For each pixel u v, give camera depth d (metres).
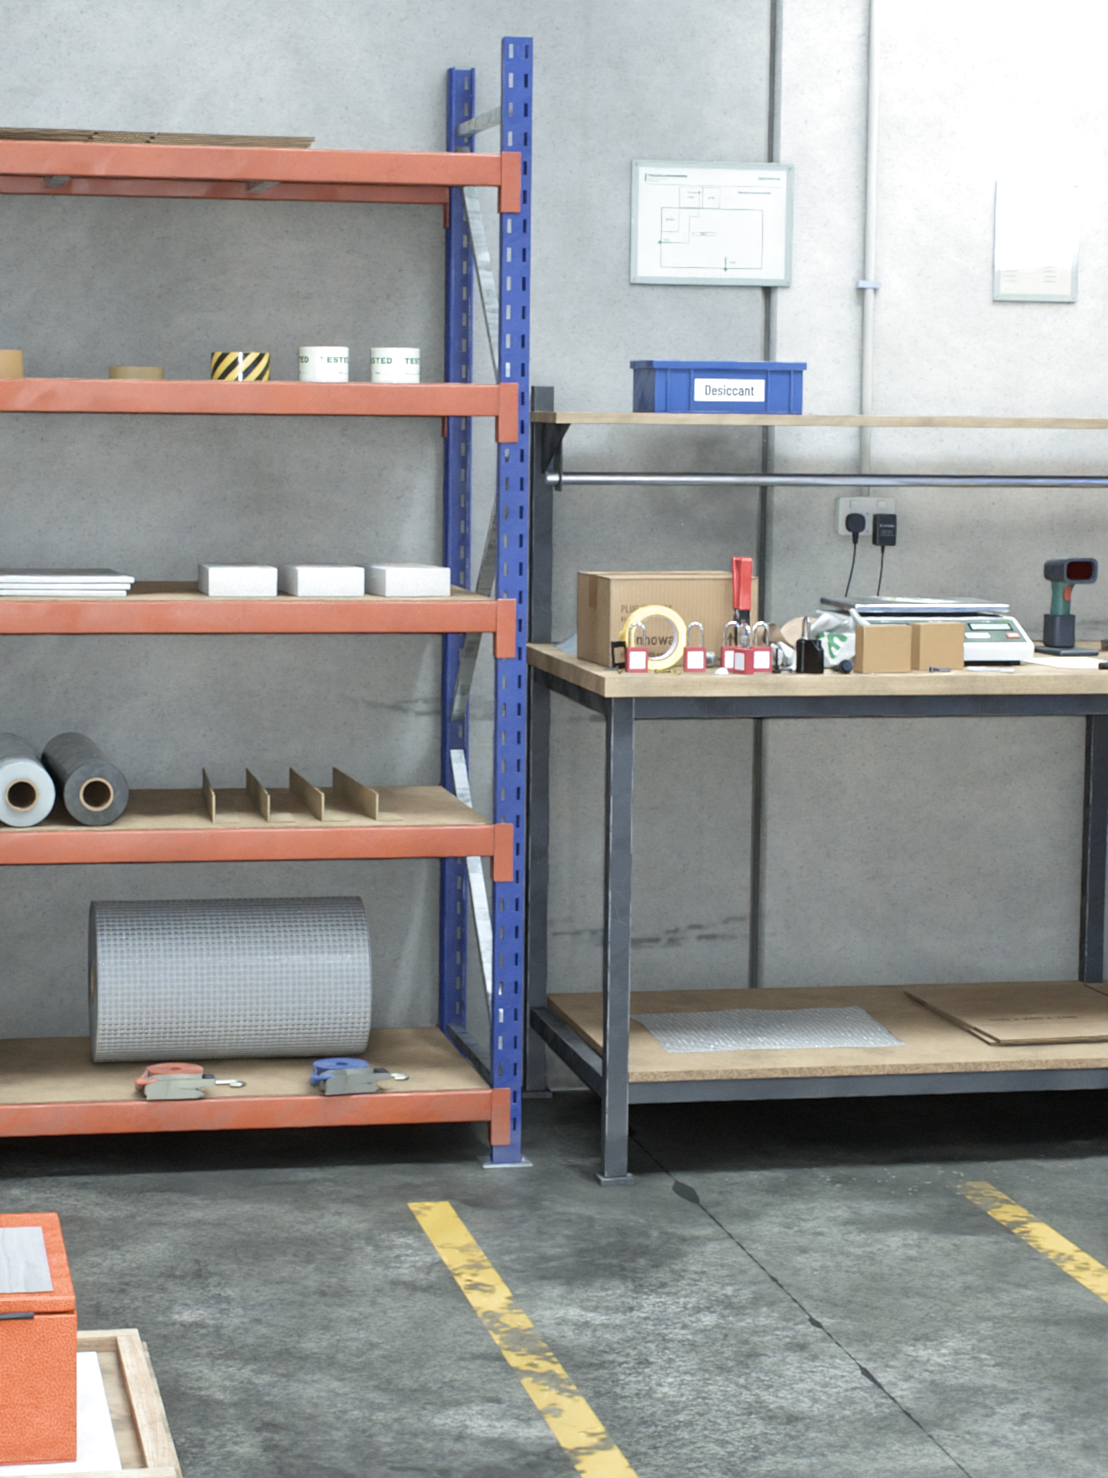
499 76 6.233
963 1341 4.780
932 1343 4.768
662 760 6.442
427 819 5.824
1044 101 6.454
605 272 6.314
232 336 6.184
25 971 6.234
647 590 5.774
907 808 6.554
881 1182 5.744
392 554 6.290
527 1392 4.510
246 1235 5.330
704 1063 5.774
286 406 5.613
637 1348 4.724
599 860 6.437
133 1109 5.690
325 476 6.248
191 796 6.113
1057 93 6.458
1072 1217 5.514
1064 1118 6.275
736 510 6.417
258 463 6.219
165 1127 5.705
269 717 6.276
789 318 6.398
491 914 6.405
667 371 6.073
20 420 6.121
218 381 5.604
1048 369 6.515
